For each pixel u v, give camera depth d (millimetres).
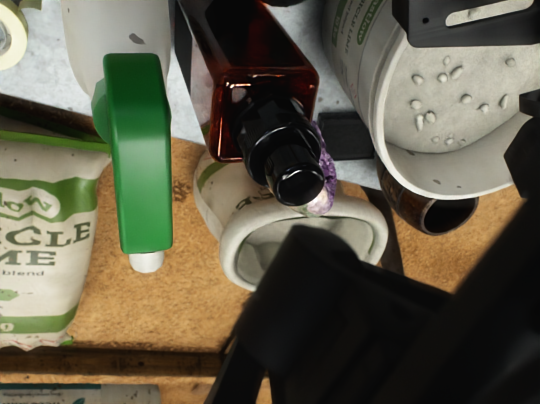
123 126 196
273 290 78
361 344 61
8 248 957
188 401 2029
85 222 1009
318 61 494
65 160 956
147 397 1665
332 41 443
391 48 345
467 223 1728
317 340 73
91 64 249
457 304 50
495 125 483
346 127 539
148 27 264
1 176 900
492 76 435
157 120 200
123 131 197
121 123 196
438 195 436
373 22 371
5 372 1429
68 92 445
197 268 1504
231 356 131
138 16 263
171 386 1930
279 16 454
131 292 1488
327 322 73
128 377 1598
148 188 213
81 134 1096
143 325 1603
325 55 492
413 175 439
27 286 1028
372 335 61
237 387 123
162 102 202
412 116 441
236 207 1030
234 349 134
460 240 1781
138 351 1674
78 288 1100
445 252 1803
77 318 1502
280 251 79
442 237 1733
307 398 67
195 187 1190
